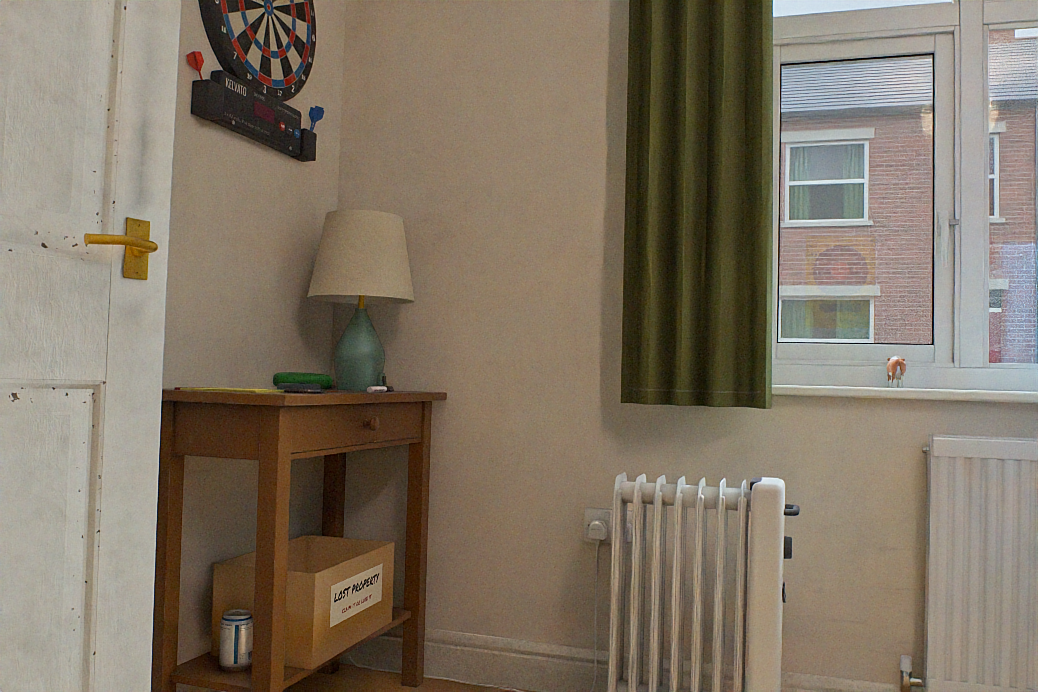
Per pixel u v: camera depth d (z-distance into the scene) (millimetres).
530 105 2415
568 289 2356
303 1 2334
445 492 2437
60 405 1362
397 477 2484
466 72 2479
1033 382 2117
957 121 2199
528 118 2415
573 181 2366
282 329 2327
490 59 2458
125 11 1443
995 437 1963
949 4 2227
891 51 2274
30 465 1319
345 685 2314
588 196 2351
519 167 2416
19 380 1302
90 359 1395
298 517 2411
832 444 2131
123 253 1443
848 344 2274
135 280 1461
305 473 2442
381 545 2233
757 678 1807
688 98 2088
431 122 2505
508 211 2419
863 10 2292
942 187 2220
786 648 2140
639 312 2151
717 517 1868
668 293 2142
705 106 2139
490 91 2453
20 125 1305
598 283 2331
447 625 2416
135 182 1461
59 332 1353
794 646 2135
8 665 1289
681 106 2097
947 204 2215
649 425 2271
